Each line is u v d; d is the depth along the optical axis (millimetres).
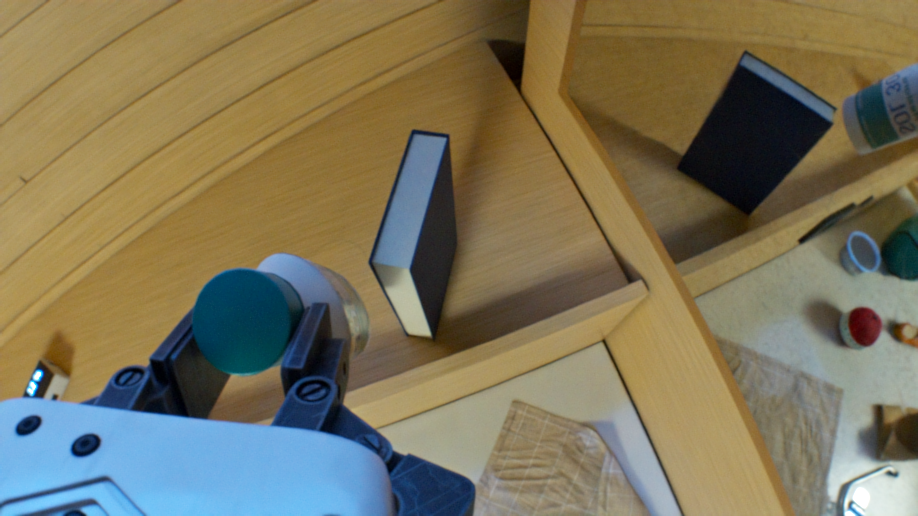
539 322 420
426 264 330
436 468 98
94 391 411
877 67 138
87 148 374
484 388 570
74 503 51
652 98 306
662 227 356
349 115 565
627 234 446
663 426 498
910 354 159
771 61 193
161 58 368
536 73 516
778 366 262
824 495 235
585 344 569
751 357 289
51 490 52
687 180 303
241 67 437
